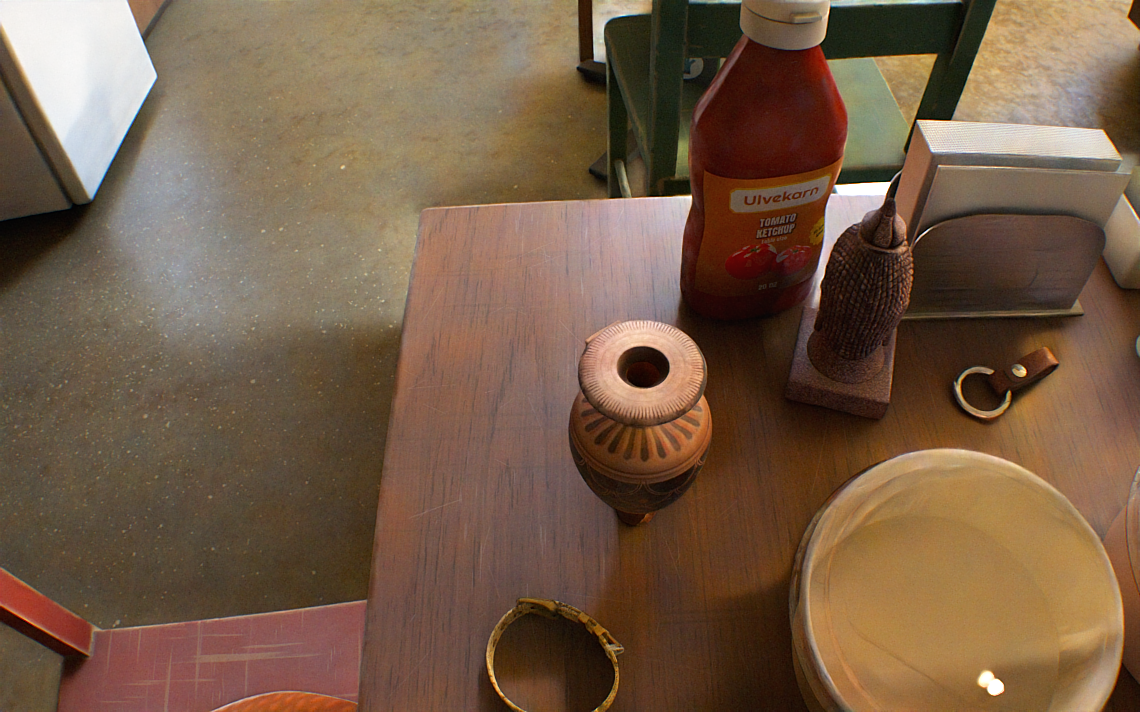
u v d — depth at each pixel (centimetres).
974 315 47.7
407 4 222.4
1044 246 43.2
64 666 65.6
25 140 153.9
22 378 145.3
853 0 80.4
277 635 68.0
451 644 37.5
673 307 49.5
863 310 38.7
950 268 44.8
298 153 181.8
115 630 68.0
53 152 157.6
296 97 196.4
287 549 122.1
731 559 39.6
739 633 37.3
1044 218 41.5
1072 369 45.3
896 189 46.7
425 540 40.9
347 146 182.0
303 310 151.9
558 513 41.6
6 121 149.1
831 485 41.7
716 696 35.5
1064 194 40.6
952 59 86.3
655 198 55.5
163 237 167.4
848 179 103.3
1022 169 39.5
